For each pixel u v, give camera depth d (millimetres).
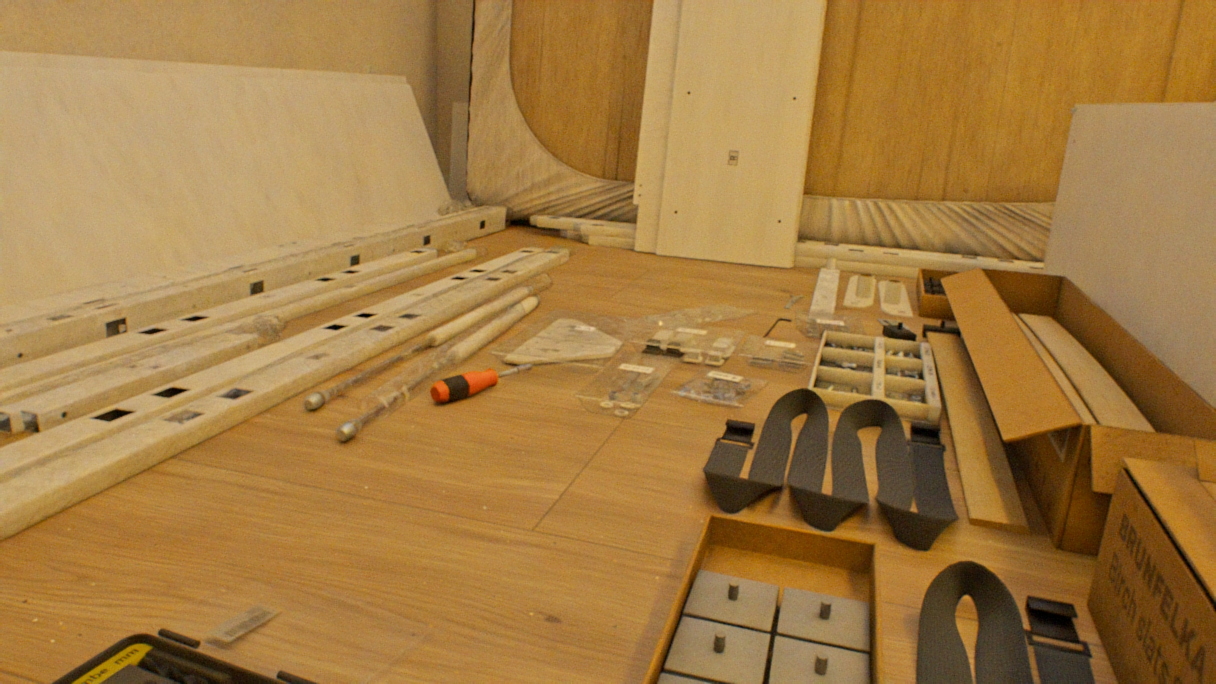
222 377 1051
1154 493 604
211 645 599
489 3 2322
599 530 784
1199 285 1027
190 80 1694
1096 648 649
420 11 2571
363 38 2310
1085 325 1275
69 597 644
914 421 1062
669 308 1612
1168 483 621
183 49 1725
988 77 2005
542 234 2352
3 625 608
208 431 927
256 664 582
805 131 2010
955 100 2033
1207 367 973
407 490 841
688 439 1002
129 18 1593
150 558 701
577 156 2320
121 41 1583
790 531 737
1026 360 959
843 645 602
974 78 2014
